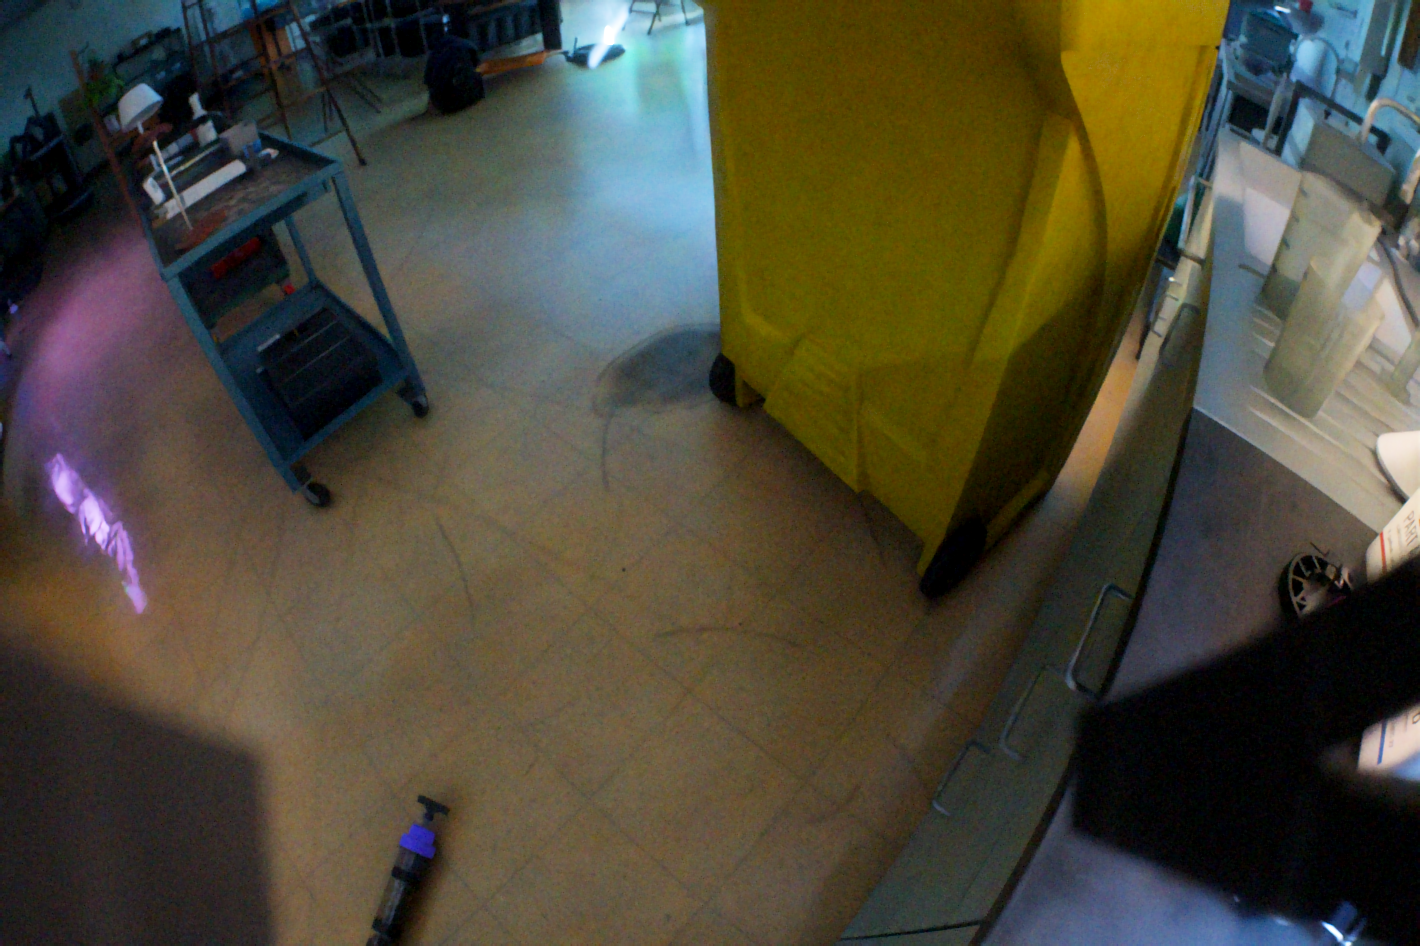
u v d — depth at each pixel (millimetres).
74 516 1646
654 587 1462
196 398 2025
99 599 1417
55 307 2944
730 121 1174
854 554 1497
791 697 1277
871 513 1572
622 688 1303
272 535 1582
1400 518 335
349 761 1177
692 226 2525
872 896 879
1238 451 483
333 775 1153
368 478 1709
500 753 1208
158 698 1228
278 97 3602
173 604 1421
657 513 1598
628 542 1545
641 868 1057
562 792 1156
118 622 1369
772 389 1482
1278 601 378
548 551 1534
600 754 1209
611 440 1764
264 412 1628
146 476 1761
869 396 1259
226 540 1571
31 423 2063
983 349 918
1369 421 511
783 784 1158
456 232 2641
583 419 1822
